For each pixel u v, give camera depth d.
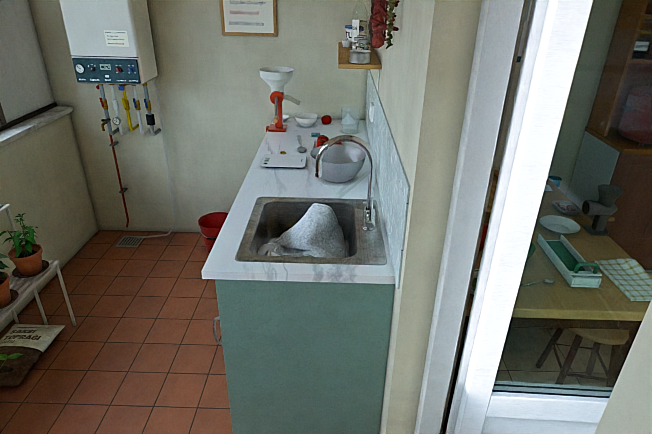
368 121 2.747
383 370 1.644
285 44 2.872
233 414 1.765
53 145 2.925
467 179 1.113
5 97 2.610
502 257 1.154
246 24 2.811
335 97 3.018
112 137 3.173
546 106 0.977
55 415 2.035
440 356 1.378
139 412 2.057
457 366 1.763
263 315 1.539
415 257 1.287
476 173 1.106
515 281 1.185
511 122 1.047
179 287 2.886
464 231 1.180
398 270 1.371
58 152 2.980
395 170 1.494
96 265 3.086
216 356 2.369
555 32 0.911
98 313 2.650
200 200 3.384
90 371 2.263
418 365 1.475
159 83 2.997
